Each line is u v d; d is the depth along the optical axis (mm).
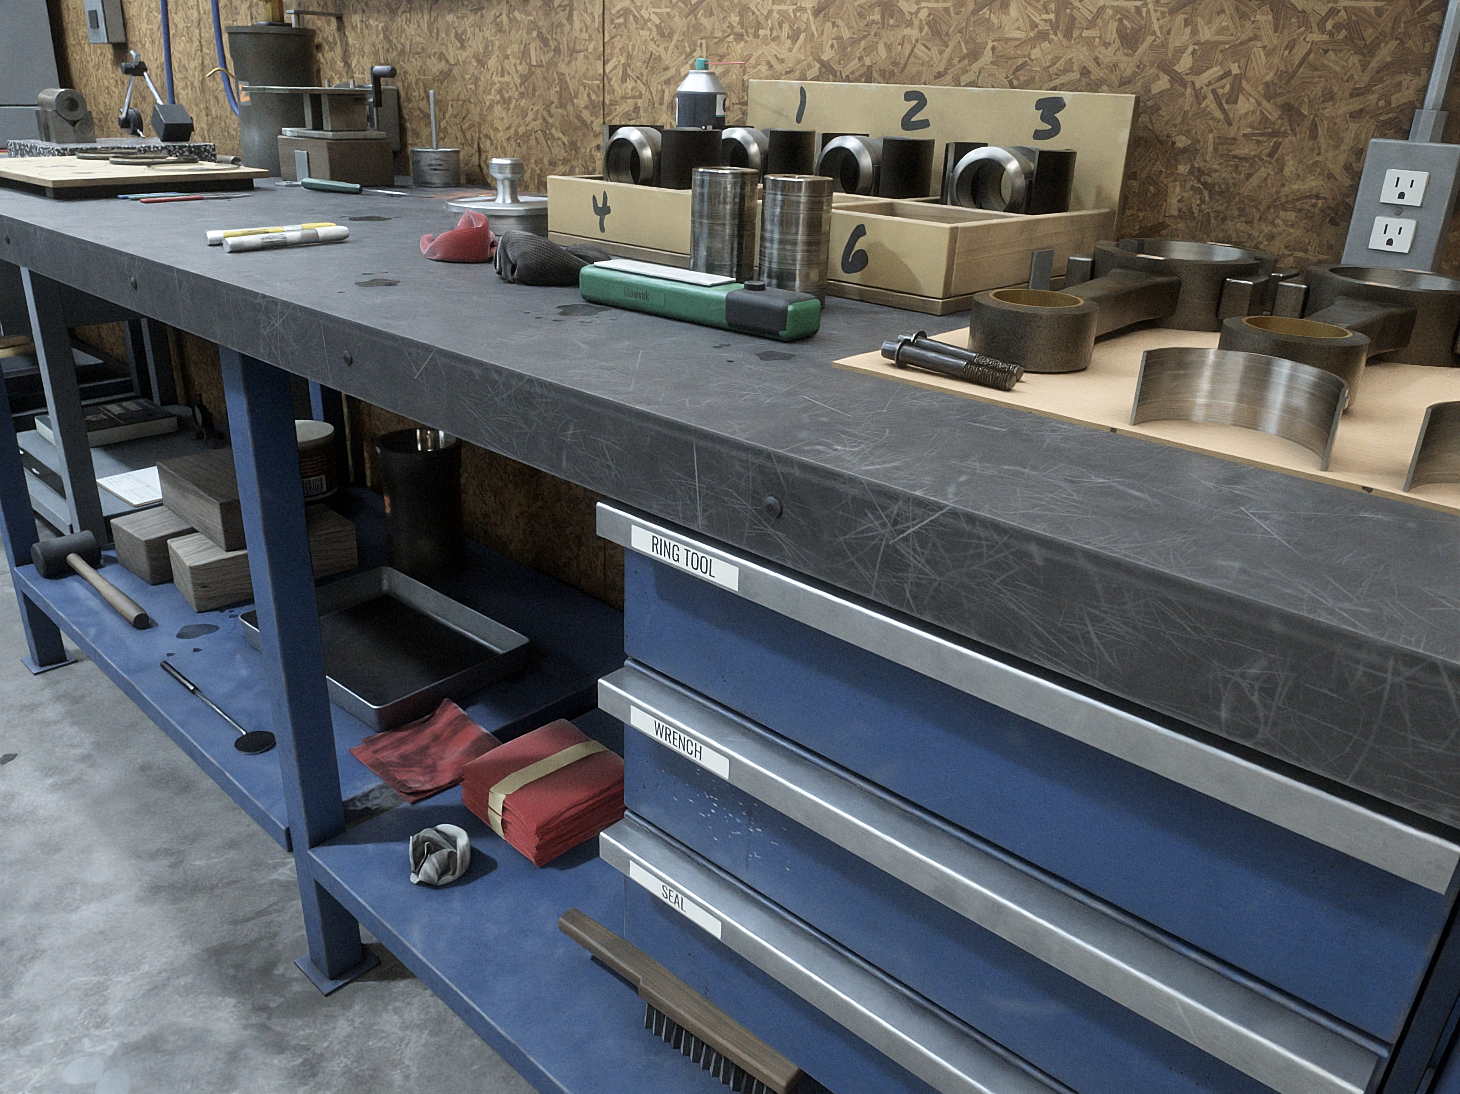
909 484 499
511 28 1696
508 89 1740
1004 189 1165
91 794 1671
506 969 1097
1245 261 857
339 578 1936
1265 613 394
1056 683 470
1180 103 1062
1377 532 466
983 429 587
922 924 597
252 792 1349
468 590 1913
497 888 1208
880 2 1254
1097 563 435
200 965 1359
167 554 1881
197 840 1585
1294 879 444
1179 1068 507
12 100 2892
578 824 1259
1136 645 433
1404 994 424
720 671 656
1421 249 911
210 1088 1192
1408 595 404
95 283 1137
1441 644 367
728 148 1272
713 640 653
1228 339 643
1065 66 1129
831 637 586
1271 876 450
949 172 1070
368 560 2014
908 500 491
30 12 2860
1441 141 914
